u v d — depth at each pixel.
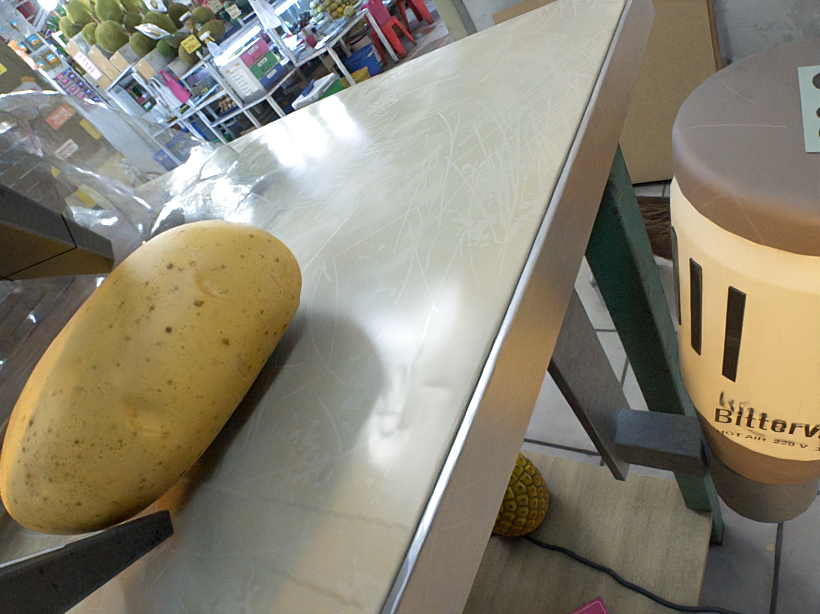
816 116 0.096
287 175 0.295
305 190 0.258
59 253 0.121
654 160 1.249
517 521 0.652
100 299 0.126
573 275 0.146
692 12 0.977
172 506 0.138
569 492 0.729
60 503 0.108
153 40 3.446
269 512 0.116
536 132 0.169
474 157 0.181
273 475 0.124
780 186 0.089
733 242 0.105
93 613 0.125
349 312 0.156
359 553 0.096
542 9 0.255
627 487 0.688
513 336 0.117
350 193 0.221
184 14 3.437
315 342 0.155
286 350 0.161
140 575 0.126
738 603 0.647
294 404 0.140
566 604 0.628
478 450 0.106
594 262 0.323
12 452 0.112
